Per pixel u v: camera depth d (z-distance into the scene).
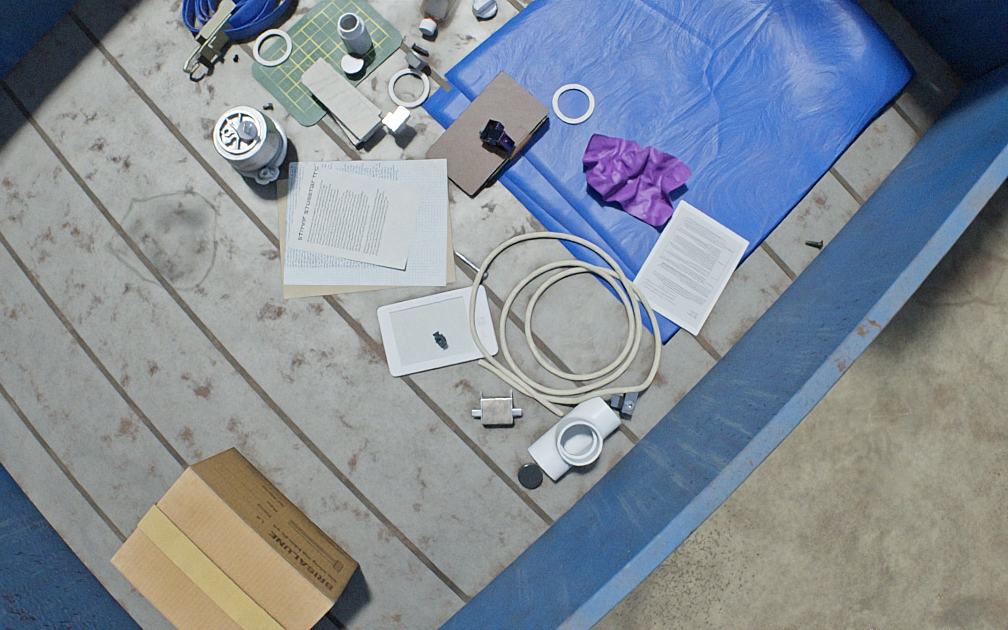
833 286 0.909
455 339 1.086
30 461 1.084
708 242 1.095
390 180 1.101
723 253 1.095
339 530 1.081
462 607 1.070
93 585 1.060
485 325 1.085
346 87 1.067
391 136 1.107
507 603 0.921
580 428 1.079
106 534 1.079
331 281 1.095
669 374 1.092
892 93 1.065
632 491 0.912
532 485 1.064
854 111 1.085
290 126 1.108
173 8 1.117
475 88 1.108
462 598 1.076
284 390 1.090
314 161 1.105
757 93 1.108
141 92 1.109
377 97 1.110
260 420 1.088
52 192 1.103
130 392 1.089
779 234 1.102
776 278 1.099
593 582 0.755
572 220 1.100
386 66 1.112
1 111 1.110
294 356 1.092
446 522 1.082
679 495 0.771
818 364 0.745
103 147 1.106
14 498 1.053
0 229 1.100
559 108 1.107
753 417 0.781
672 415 1.052
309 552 0.980
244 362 1.092
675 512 0.740
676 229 1.096
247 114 0.979
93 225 1.101
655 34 1.112
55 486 1.082
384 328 1.085
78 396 1.089
